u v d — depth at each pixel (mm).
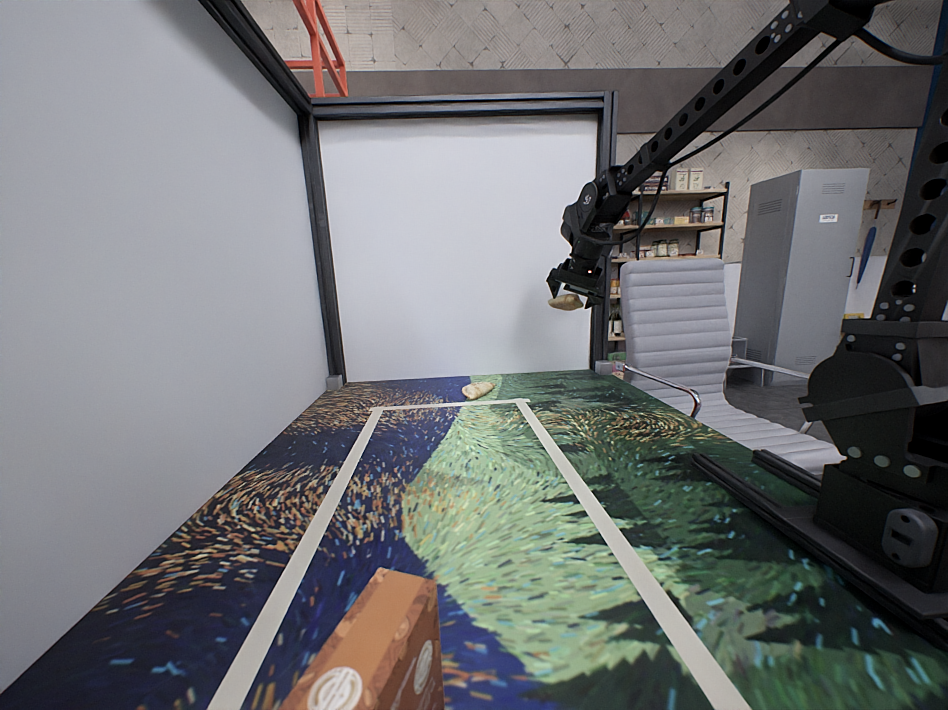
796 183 3153
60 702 275
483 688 272
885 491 333
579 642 303
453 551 412
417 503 505
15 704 275
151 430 439
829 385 363
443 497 516
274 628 328
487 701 264
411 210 1061
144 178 449
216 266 583
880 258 3861
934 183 322
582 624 319
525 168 1052
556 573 375
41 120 334
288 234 867
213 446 552
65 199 352
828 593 339
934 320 325
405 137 1020
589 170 1062
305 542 437
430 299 1117
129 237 422
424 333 1138
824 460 1234
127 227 420
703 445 636
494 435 714
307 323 957
